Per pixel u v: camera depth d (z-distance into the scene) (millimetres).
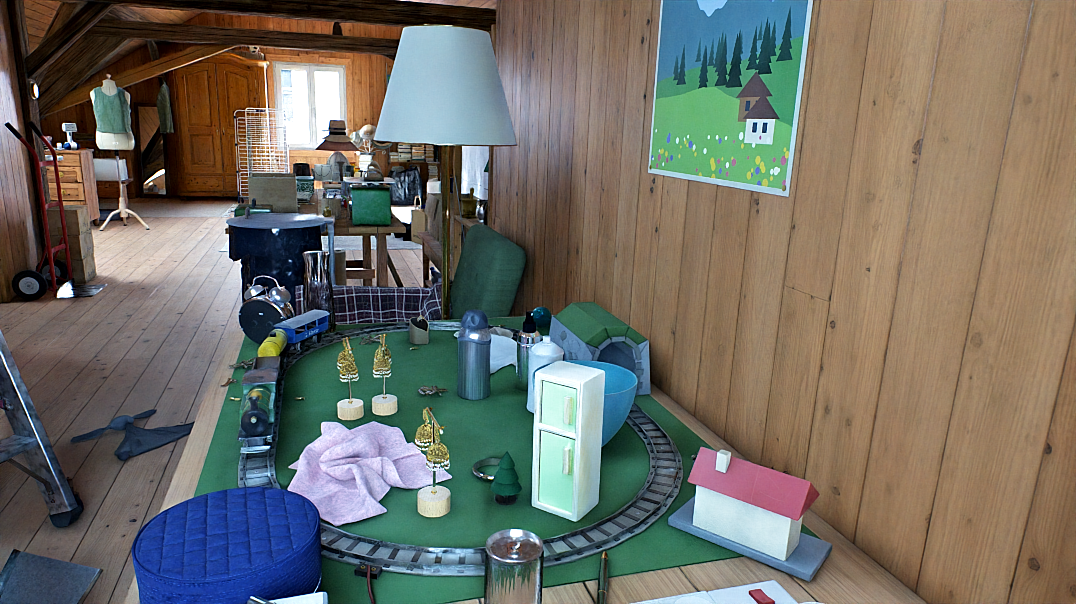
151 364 3646
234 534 788
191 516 823
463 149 8347
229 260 6262
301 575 785
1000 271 759
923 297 858
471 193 3676
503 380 1549
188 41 7797
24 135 5093
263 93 10260
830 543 957
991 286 770
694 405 1405
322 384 1486
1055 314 704
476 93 1759
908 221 876
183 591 719
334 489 1060
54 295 4826
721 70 1260
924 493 869
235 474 1104
